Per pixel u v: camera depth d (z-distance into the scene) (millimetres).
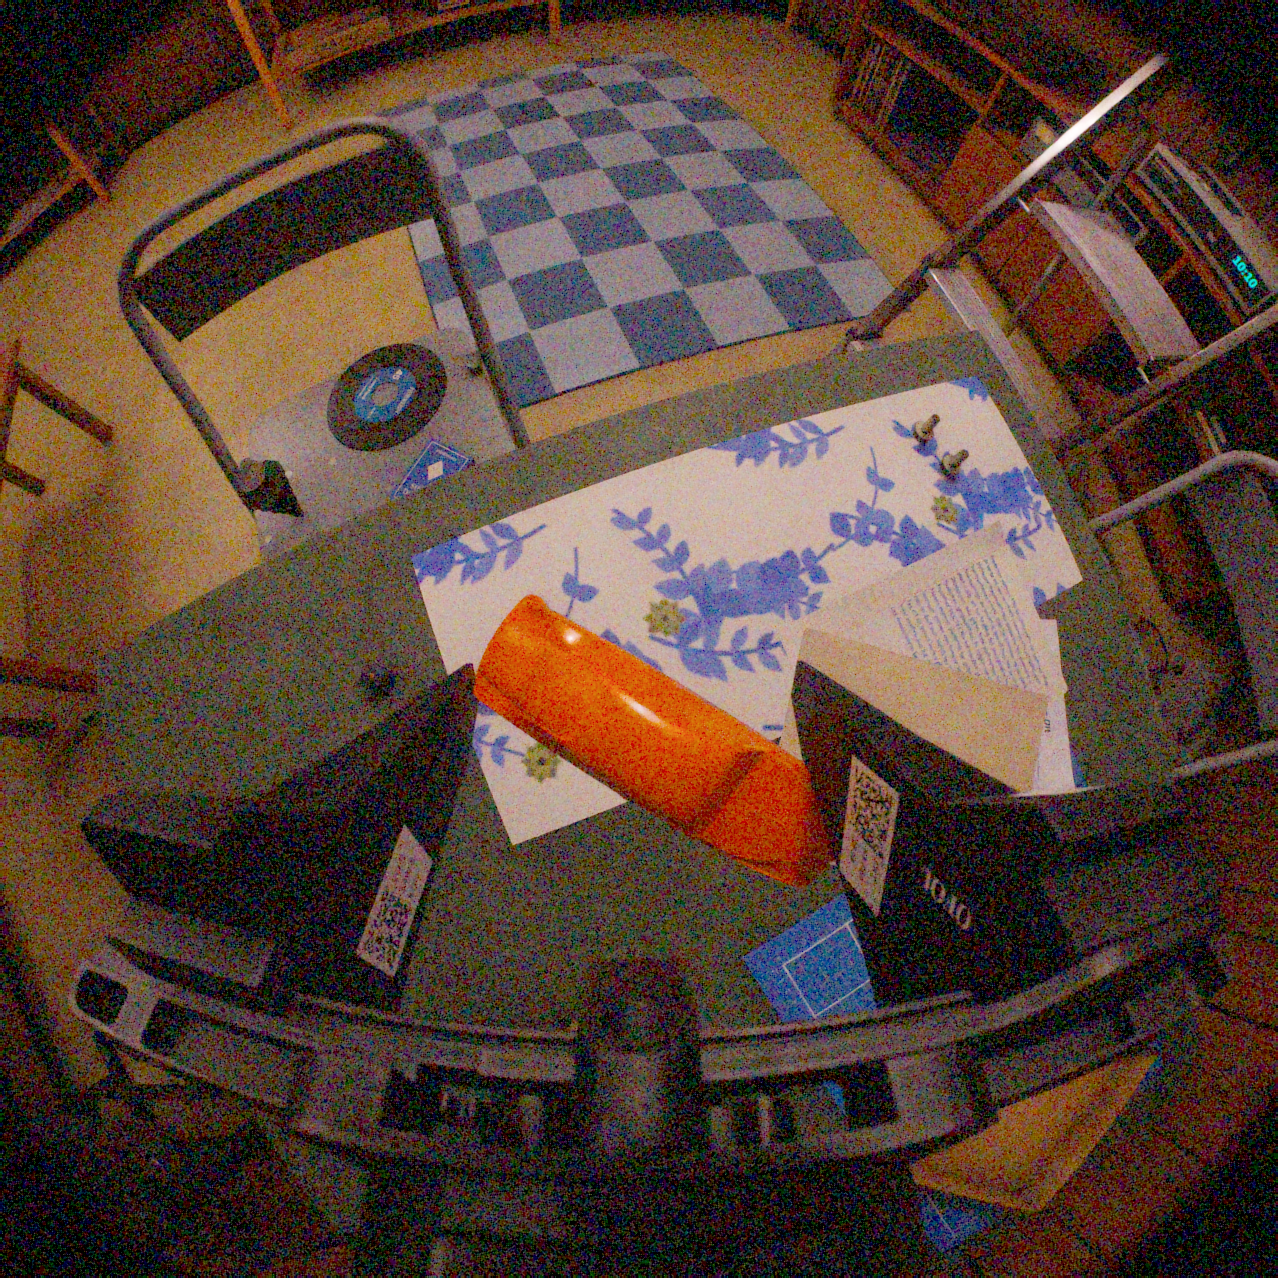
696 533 370
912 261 1295
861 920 93
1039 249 1035
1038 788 348
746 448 382
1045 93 723
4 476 916
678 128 1357
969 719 356
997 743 354
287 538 622
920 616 366
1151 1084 303
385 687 342
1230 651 1147
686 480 376
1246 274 554
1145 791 50
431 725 101
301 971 58
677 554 367
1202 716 795
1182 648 1137
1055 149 489
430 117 1354
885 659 359
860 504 379
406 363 665
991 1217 278
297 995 56
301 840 63
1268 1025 280
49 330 1195
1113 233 575
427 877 99
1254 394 845
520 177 1286
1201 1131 238
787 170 1335
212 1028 51
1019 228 1053
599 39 1500
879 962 86
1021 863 53
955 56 981
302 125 1371
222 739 336
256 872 53
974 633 365
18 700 981
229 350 1169
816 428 388
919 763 82
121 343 1176
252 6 1068
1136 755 359
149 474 1103
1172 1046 310
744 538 371
